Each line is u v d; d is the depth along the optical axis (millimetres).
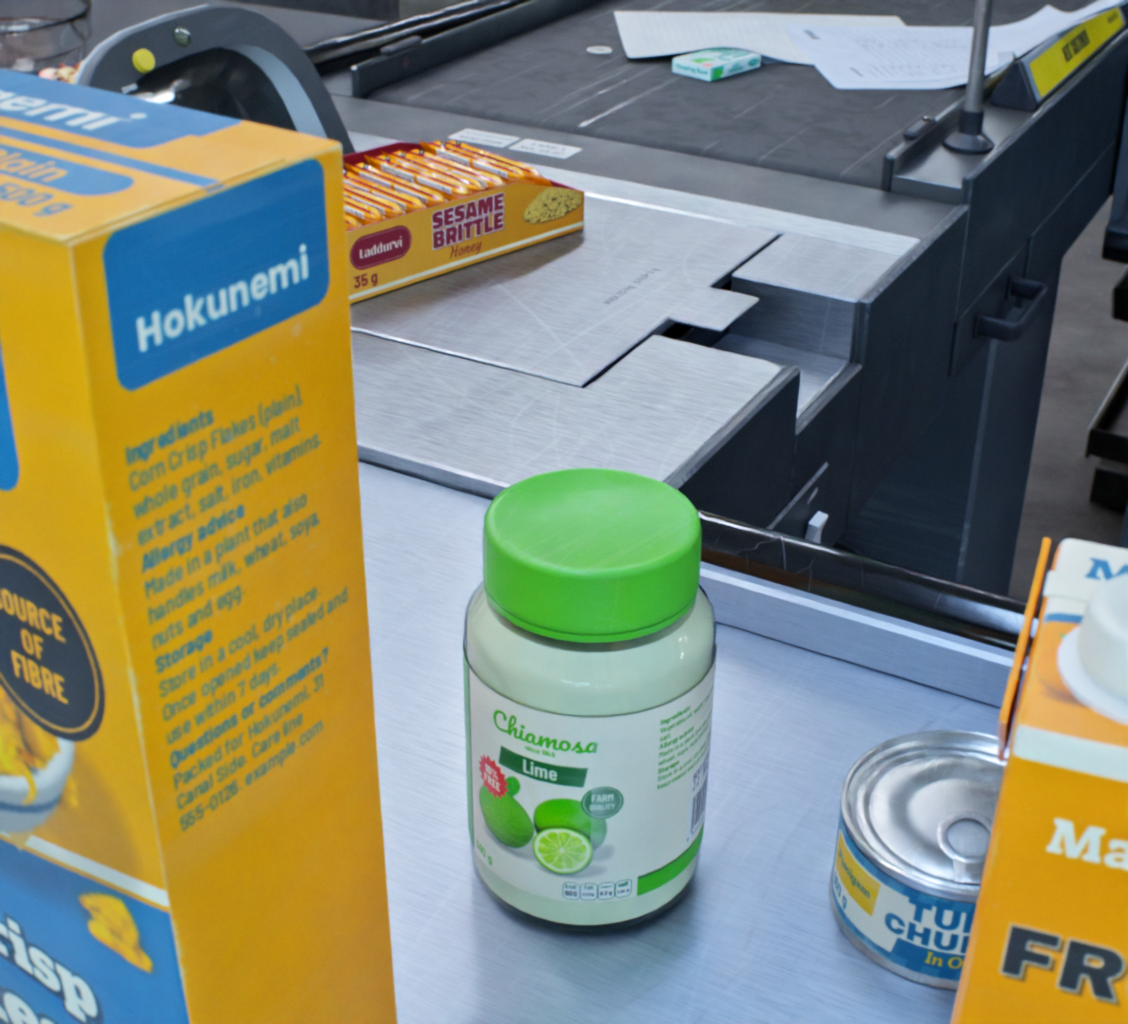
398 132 1268
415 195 1010
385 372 879
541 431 820
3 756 345
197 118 320
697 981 511
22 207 272
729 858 562
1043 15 1628
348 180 1030
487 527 489
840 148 1247
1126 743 260
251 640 326
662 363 894
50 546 298
